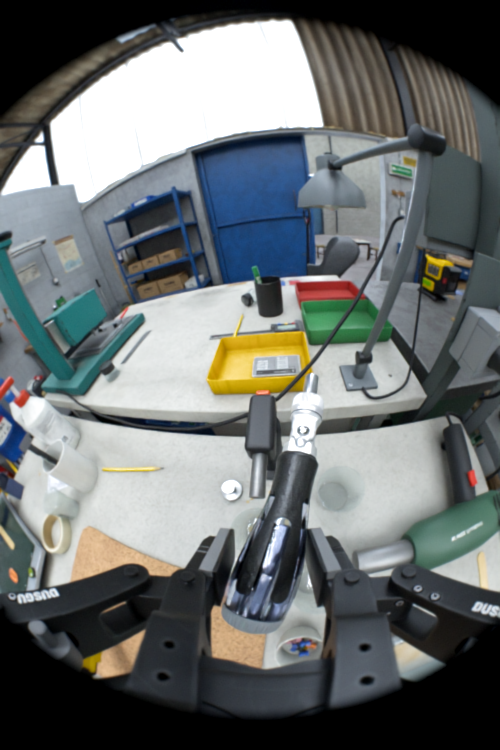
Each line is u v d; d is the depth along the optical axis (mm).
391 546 128
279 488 85
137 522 219
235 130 1124
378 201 7191
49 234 1200
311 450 100
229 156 1433
